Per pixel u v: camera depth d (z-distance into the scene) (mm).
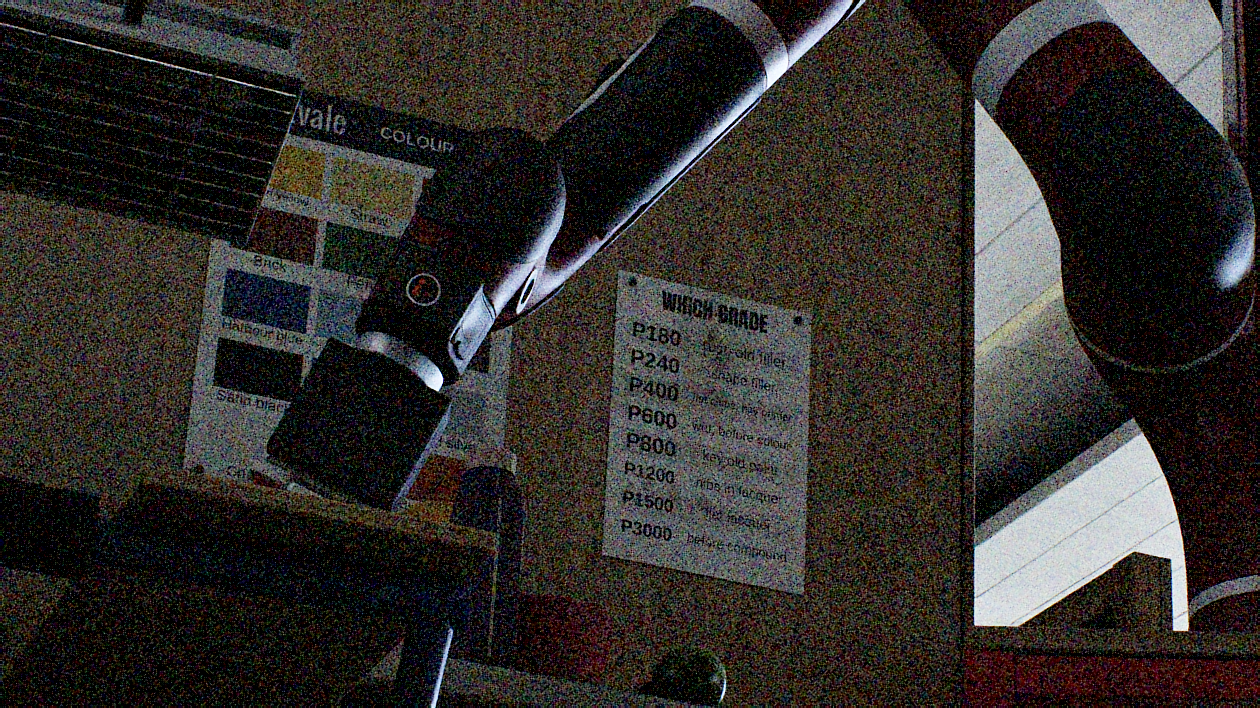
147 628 1693
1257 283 2136
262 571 1555
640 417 2872
